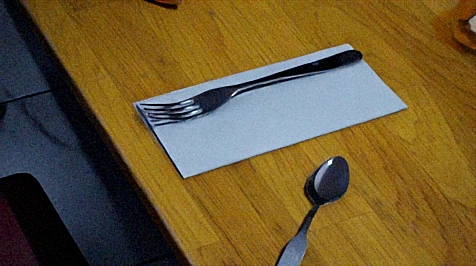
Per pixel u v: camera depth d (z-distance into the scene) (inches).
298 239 30.83
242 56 36.66
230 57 36.62
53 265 43.34
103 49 36.80
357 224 31.80
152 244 64.75
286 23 37.84
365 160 33.52
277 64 36.18
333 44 37.13
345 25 37.80
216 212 32.04
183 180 32.87
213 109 34.46
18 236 44.21
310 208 32.19
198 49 36.87
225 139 33.82
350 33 37.52
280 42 37.17
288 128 34.21
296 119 34.49
